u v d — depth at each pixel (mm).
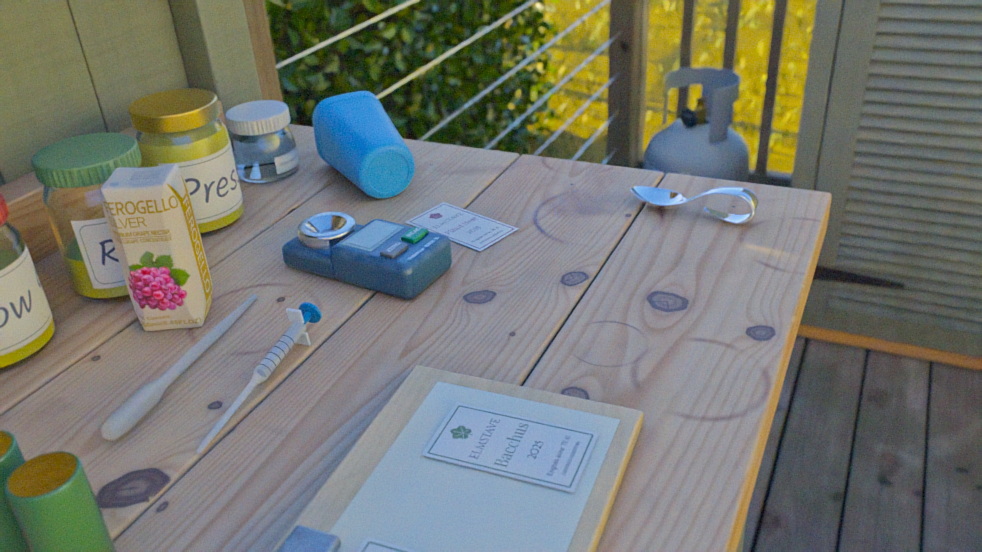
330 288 601
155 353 544
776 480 1606
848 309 1888
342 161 724
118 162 562
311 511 408
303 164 796
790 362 1909
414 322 558
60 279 633
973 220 1695
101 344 560
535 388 493
